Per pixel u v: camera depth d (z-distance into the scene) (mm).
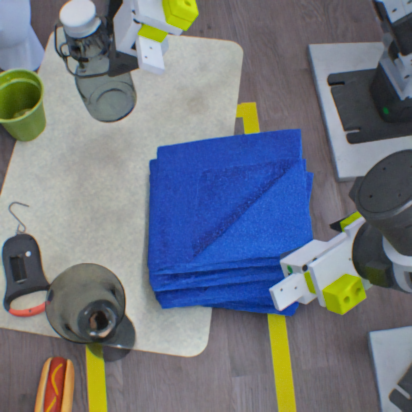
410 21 627
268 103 907
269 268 677
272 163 725
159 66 449
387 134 858
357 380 738
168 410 720
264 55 945
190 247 682
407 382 711
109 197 832
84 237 807
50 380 702
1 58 907
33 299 769
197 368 742
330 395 730
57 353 745
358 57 928
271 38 960
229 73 923
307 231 667
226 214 689
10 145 869
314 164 865
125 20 459
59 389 699
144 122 883
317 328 766
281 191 709
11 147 868
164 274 691
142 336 753
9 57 900
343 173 841
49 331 752
